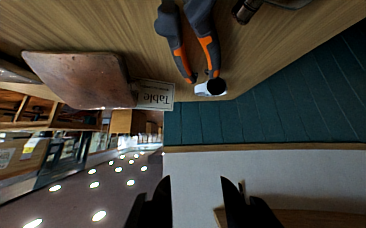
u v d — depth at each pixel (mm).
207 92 211
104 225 2210
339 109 582
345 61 670
